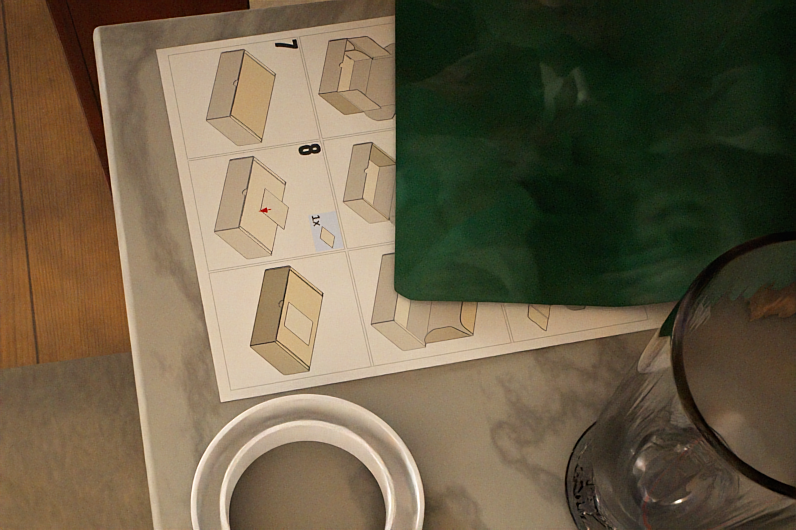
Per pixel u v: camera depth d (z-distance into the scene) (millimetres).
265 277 398
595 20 422
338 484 378
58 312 1214
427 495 378
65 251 1235
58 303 1217
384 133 416
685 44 410
